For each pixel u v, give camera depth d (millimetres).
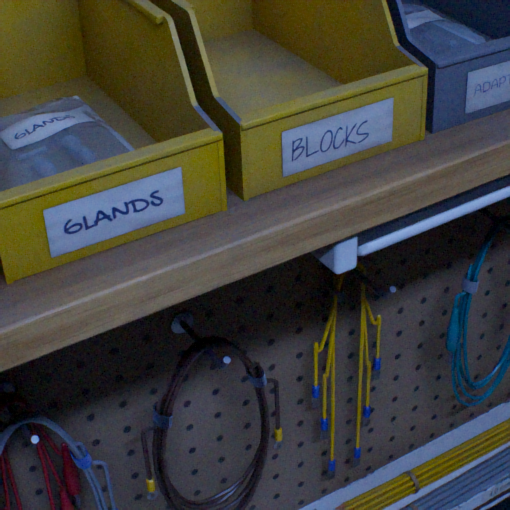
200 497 818
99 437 724
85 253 412
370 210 451
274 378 794
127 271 404
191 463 791
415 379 897
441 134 487
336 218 442
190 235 423
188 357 680
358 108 451
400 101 464
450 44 552
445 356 905
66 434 657
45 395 678
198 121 429
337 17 510
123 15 469
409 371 886
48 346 391
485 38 572
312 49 541
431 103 480
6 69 522
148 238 422
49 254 403
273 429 824
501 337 941
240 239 420
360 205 446
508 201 846
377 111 458
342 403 857
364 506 911
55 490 726
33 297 392
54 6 518
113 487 757
